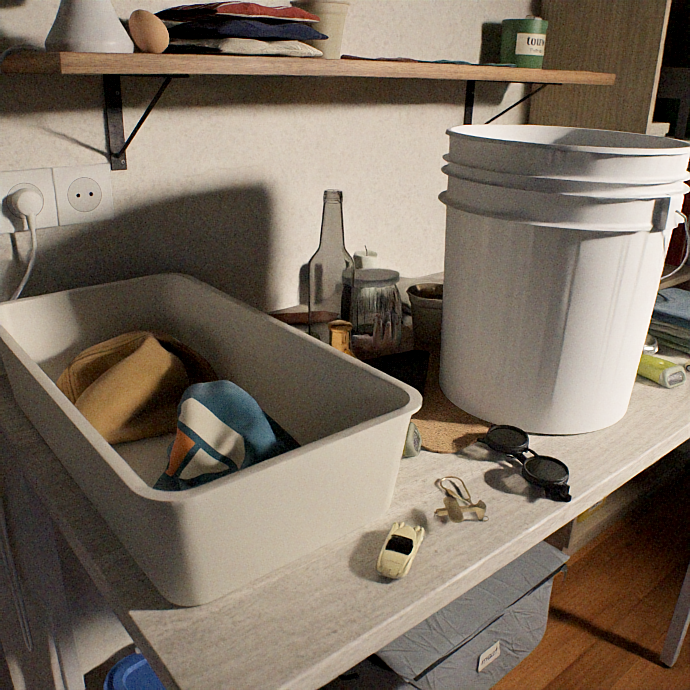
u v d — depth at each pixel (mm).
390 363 905
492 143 740
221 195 1116
